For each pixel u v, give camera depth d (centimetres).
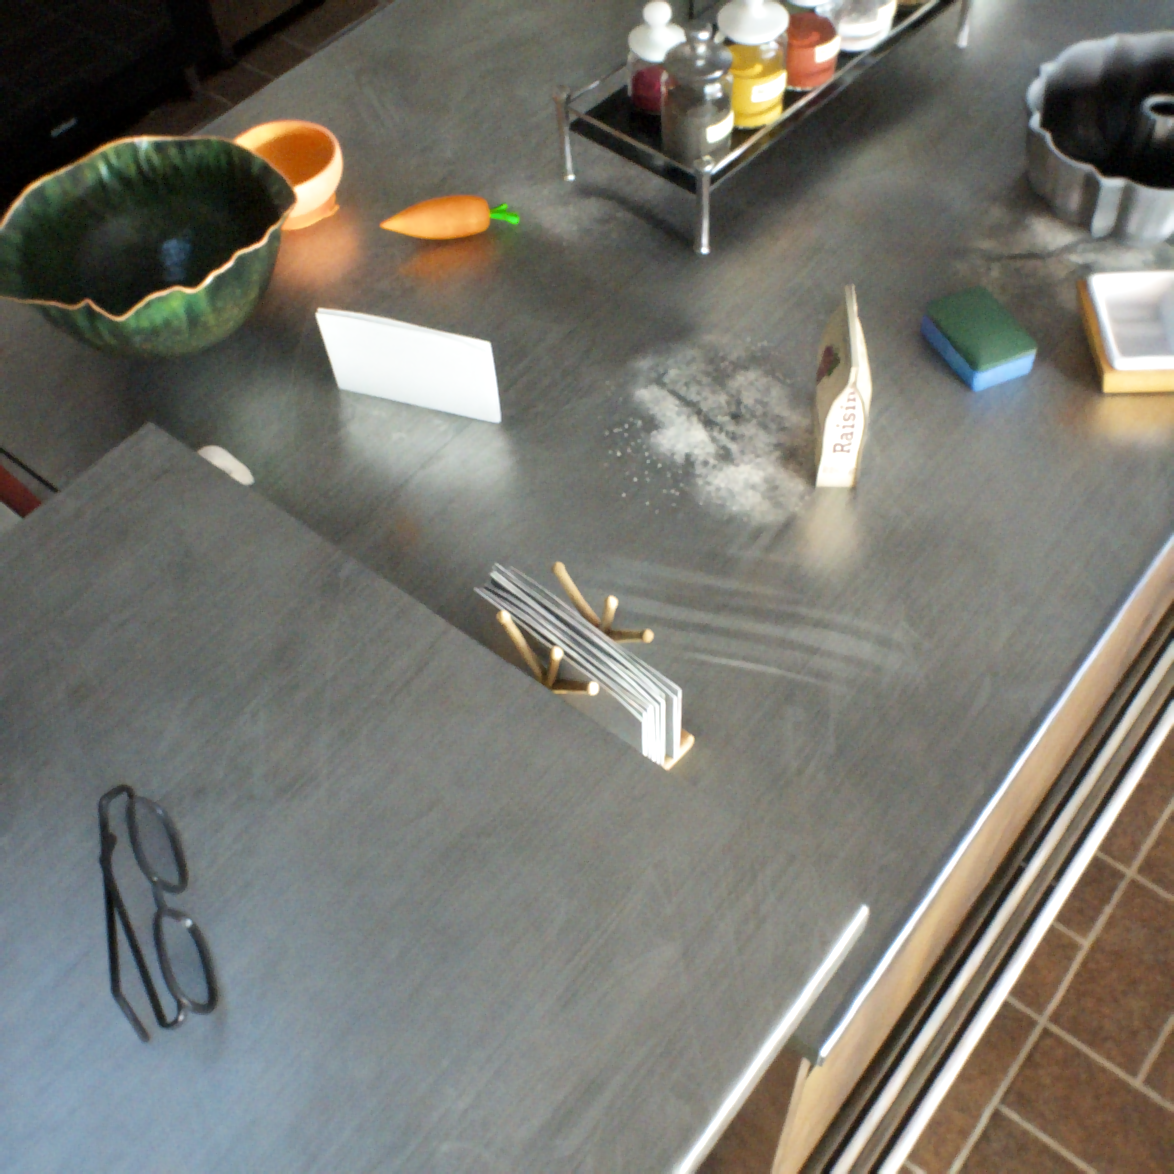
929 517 110.1
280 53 323.8
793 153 140.5
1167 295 119.4
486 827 68.0
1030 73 146.8
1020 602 104.5
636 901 65.2
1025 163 137.4
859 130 142.3
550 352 124.4
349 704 72.9
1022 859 188.1
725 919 64.4
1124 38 133.3
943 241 130.8
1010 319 119.0
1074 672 100.4
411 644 75.1
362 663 74.5
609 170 140.5
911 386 119.2
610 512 112.4
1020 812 158.2
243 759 71.2
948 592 105.5
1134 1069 170.5
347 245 135.5
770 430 117.0
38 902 66.9
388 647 75.1
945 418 116.7
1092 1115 167.5
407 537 111.9
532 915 65.0
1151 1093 168.6
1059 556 107.0
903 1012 176.5
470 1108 59.7
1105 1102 168.3
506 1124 59.2
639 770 69.5
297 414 121.4
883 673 101.3
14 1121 60.5
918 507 110.8
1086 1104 168.3
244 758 71.3
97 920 66.1
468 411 119.2
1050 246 129.4
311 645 75.5
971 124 141.8
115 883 64.8
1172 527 108.1
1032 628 103.0
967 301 120.7
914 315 124.7
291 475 116.9
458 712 72.2
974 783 95.3
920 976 160.2
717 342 124.0
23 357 128.0
